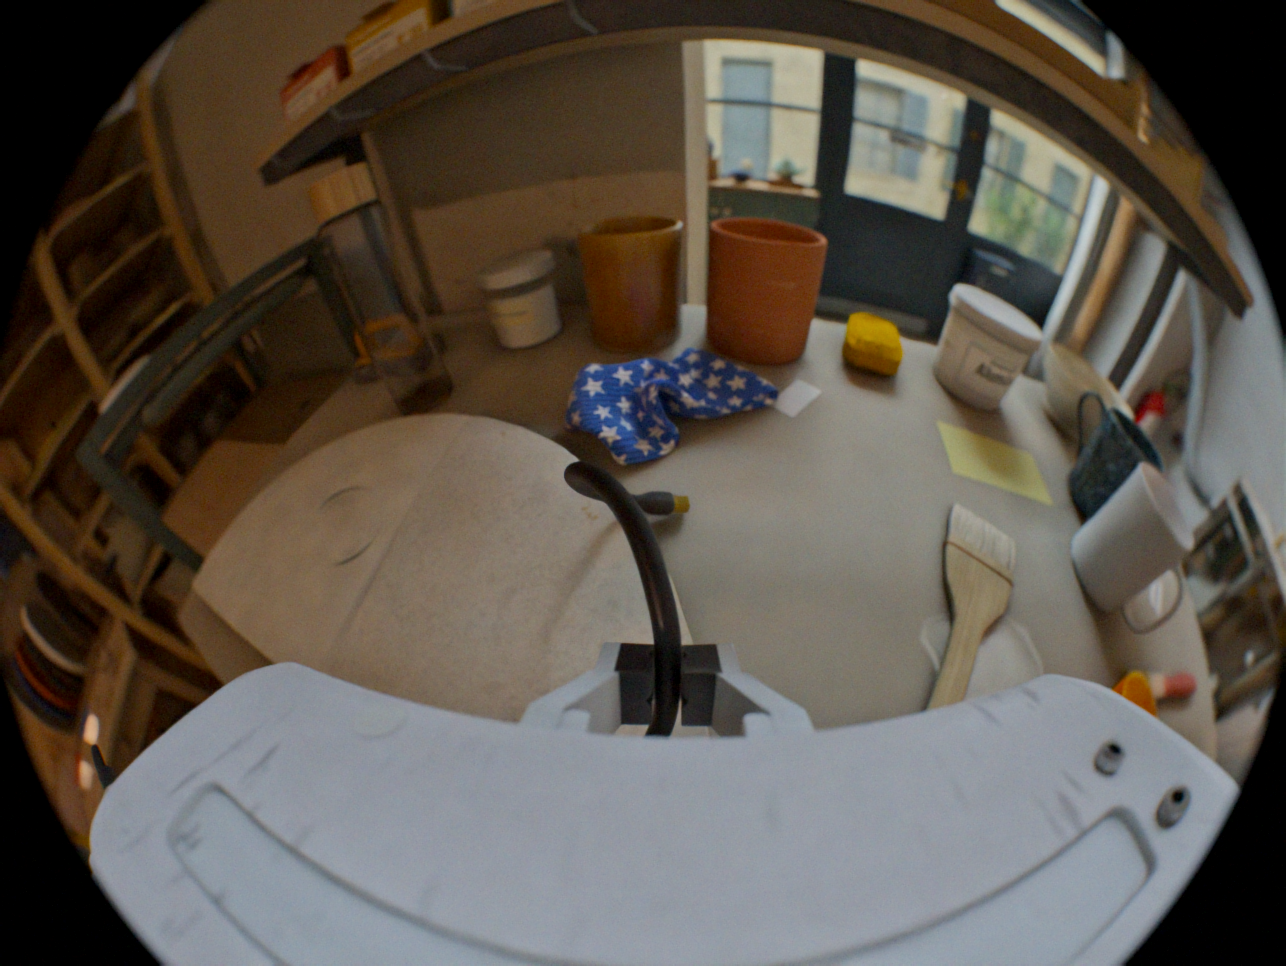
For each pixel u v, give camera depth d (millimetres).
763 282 271
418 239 424
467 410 321
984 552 189
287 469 301
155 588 440
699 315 408
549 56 199
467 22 99
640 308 319
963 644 157
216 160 211
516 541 210
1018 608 169
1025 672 142
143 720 258
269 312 273
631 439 255
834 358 344
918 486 237
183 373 183
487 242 426
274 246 411
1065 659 138
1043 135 109
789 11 84
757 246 249
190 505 380
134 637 342
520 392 330
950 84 125
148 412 151
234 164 239
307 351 638
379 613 183
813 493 239
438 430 281
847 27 82
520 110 275
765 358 328
